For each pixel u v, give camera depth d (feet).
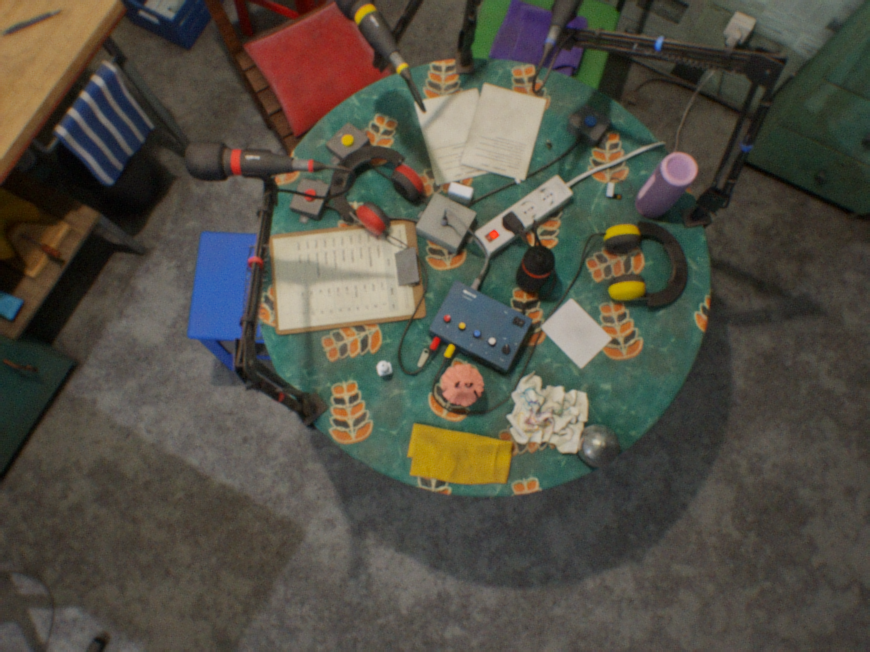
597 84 5.854
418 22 7.636
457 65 4.728
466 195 4.390
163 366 6.764
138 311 6.891
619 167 4.577
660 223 4.485
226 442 6.596
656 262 4.425
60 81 4.569
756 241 7.049
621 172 4.569
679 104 7.403
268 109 5.799
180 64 7.521
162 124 6.530
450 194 4.450
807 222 7.095
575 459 4.145
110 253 7.030
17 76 4.550
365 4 3.307
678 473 6.525
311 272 4.396
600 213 4.502
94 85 4.879
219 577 6.319
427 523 6.425
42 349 6.192
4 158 4.445
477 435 4.145
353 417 4.205
